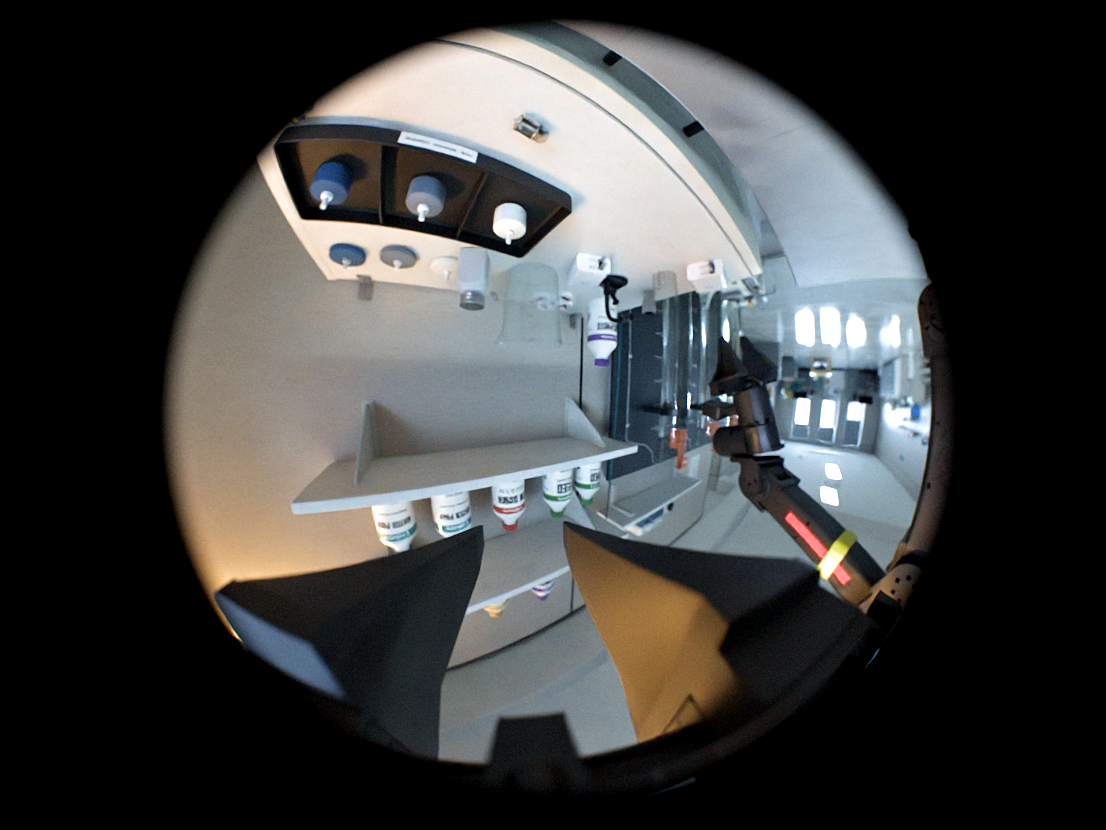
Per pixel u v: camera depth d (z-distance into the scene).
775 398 7.362
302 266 0.280
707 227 0.228
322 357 0.337
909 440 2.133
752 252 0.264
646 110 0.103
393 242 0.259
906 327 1.189
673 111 0.129
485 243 0.274
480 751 0.461
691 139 0.148
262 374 0.267
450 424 0.501
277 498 0.292
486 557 0.506
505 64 0.059
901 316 1.072
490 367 0.542
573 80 0.076
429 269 0.356
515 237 0.244
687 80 0.050
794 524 0.220
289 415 0.308
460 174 0.162
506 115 0.105
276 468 0.293
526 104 0.096
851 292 1.215
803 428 6.575
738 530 2.366
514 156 0.150
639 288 0.446
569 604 0.806
